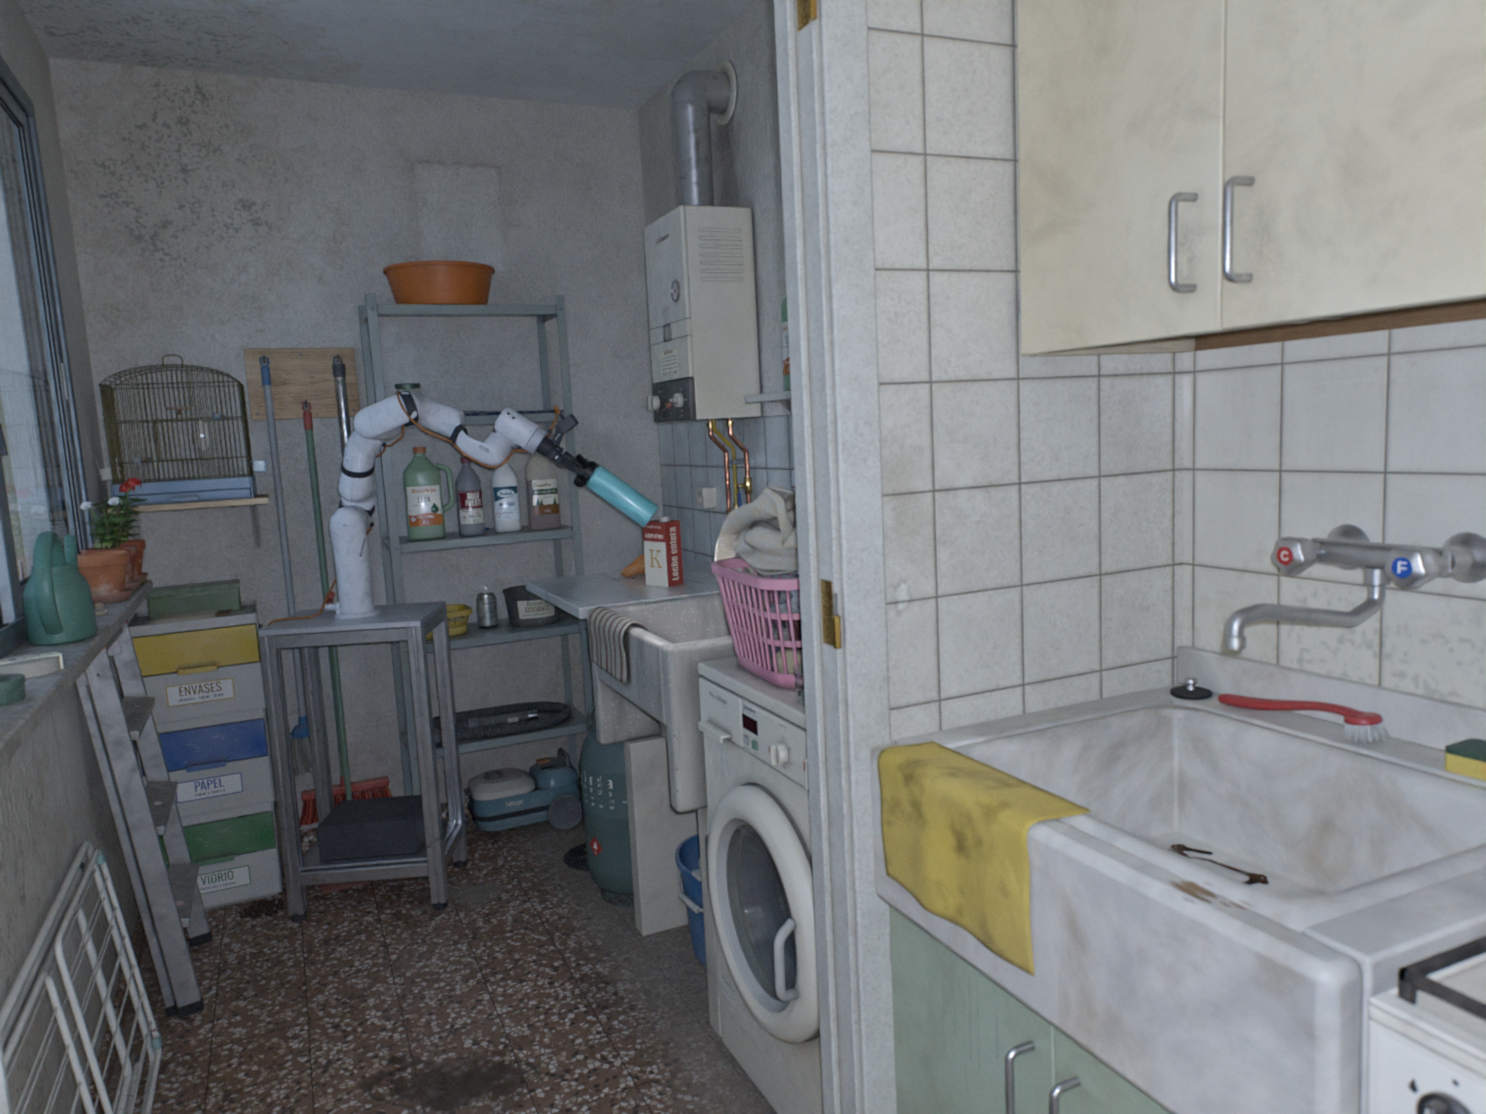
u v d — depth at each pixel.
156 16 2.696
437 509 3.258
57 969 1.928
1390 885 0.939
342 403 3.250
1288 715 1.453
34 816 1.874
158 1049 2.266
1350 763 1.275
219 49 2.929
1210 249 1.155
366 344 3.318
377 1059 2.250
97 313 3.041
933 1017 1.372
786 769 1.761
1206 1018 0.917
